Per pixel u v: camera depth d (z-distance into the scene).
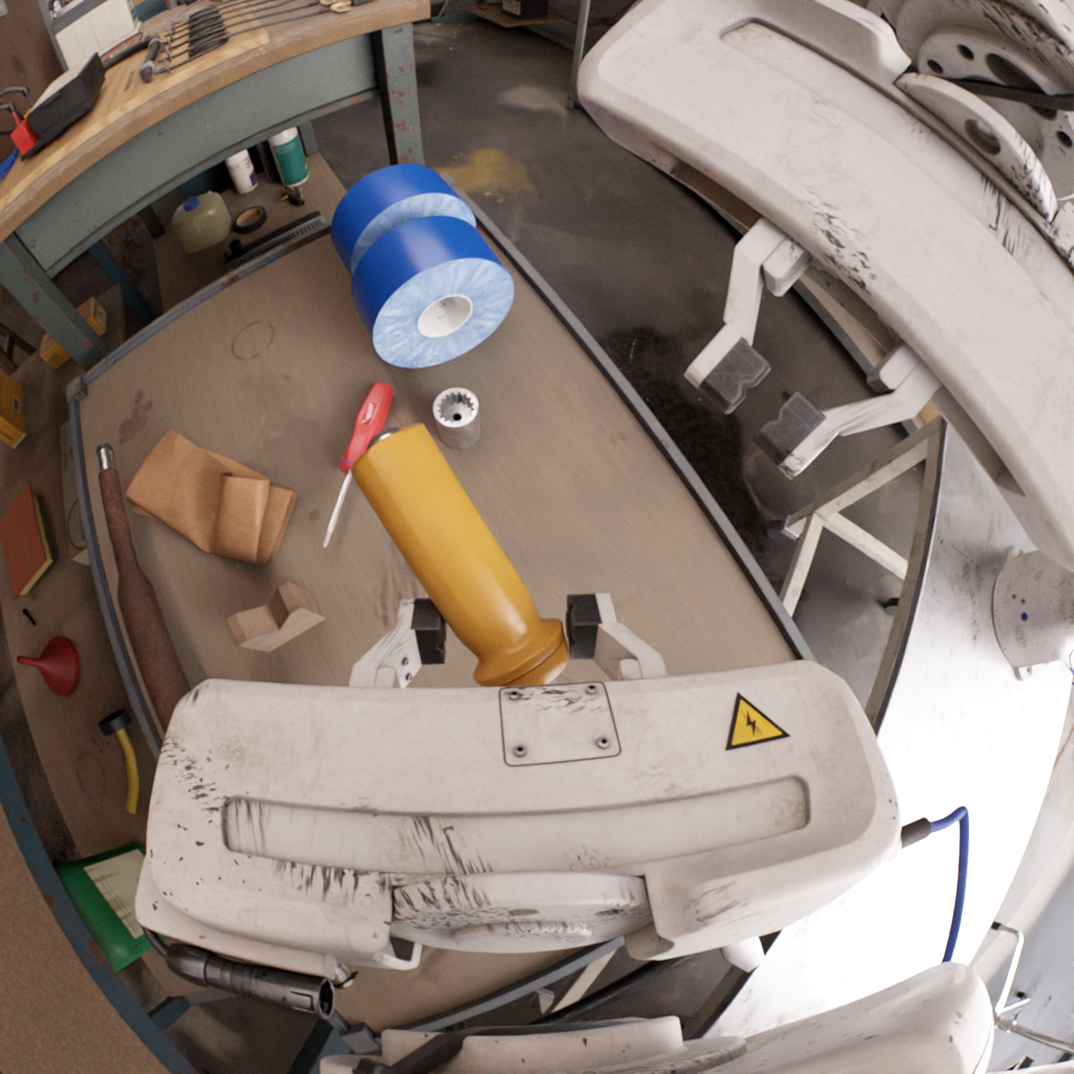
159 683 0.334
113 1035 0.117
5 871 0.140
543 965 0.358
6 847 0.156
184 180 0.434
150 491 0.422
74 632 0.736
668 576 0.470
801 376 1.277
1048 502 0.081
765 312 1.333
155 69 0.280
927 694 0.451
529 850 0.100
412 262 0.386
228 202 1.140
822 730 0.121
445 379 0.511
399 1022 0.324
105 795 0.654
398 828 0.103
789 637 0.452
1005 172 0.064
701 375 0.124
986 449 0.108
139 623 0.346
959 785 0.421
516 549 0.467
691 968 0.838
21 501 0.758
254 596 0.436
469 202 0.577
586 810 0.108
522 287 0.553
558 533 0.474
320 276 0.544
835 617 1.092
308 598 0.413
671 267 1.349
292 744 0.115
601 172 1.467
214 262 1.066
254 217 1.119
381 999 0.332
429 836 0.102
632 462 0.499
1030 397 0.079
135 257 1.279
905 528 1.175
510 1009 0.789
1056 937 0.761
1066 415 0.074
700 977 0.830
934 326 0.087
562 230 1.361
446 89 1.615
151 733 0.376
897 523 1.177
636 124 0.106
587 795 0.110
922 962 0.349
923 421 1.165
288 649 0.426
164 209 1.356
